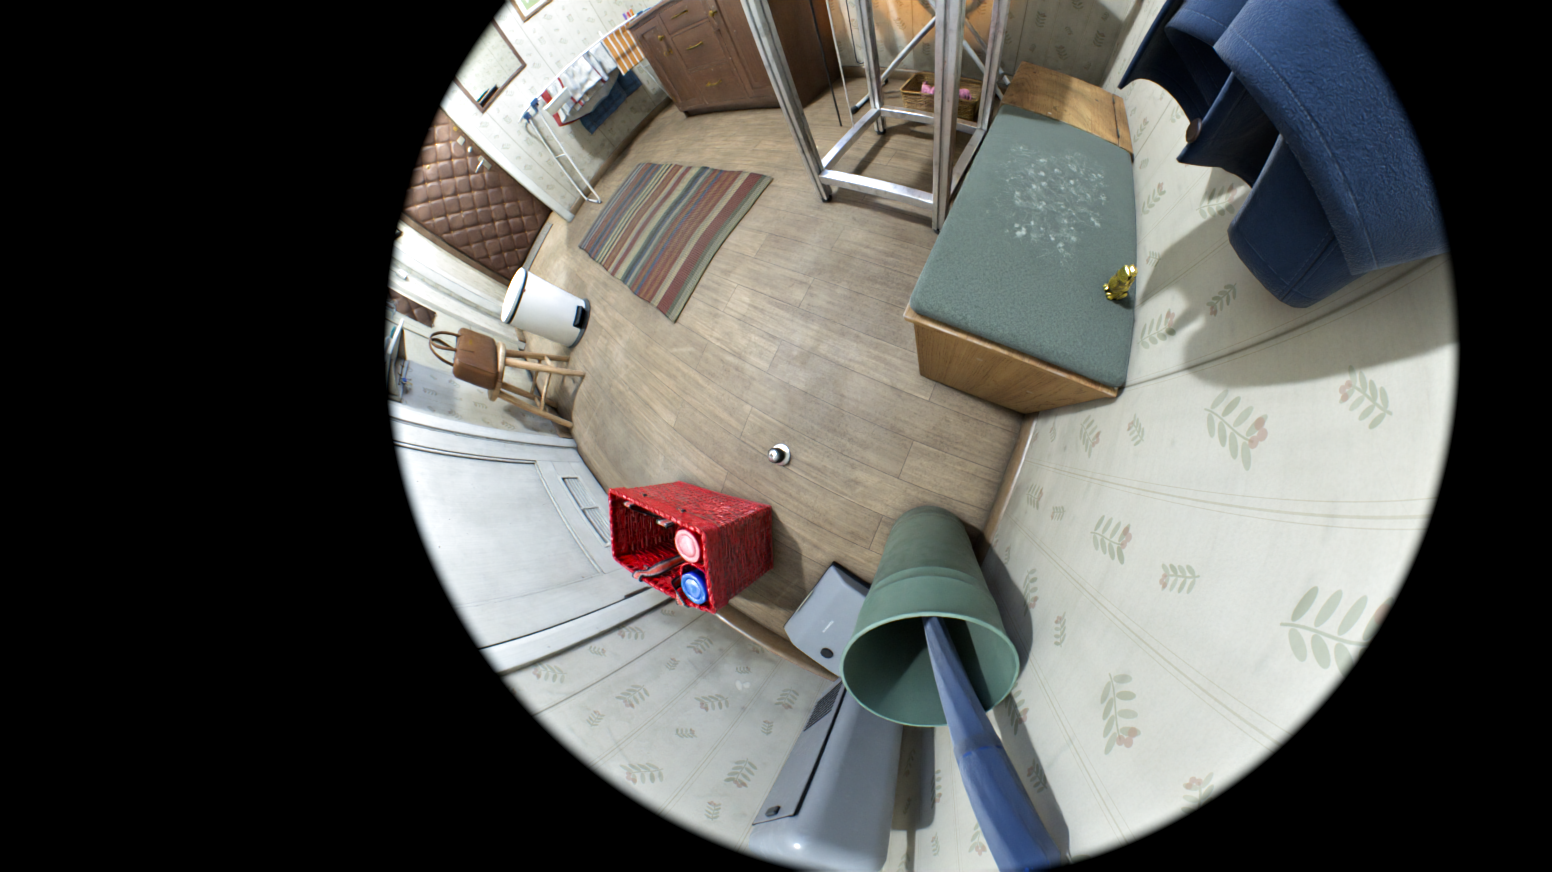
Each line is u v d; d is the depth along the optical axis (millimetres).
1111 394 345
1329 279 62
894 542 485
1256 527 92
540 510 315
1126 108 543
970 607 246
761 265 891
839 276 869
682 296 860
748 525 557
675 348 813
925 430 738
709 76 961
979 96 980
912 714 185
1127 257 368
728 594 416
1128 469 277
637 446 711
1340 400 58
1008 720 167
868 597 313
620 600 321
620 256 948
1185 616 105
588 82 584
